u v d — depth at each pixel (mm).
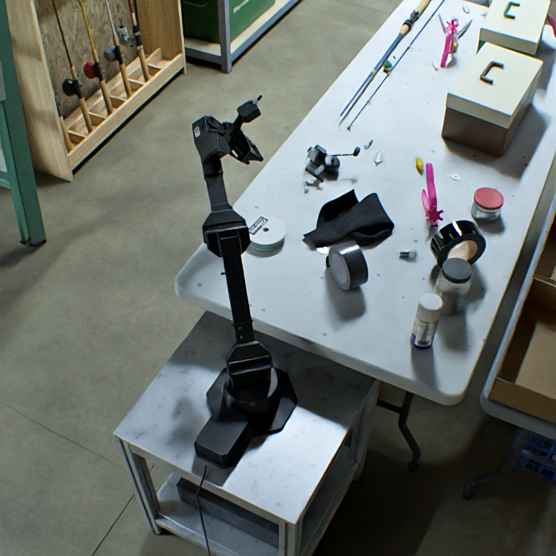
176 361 1865
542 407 1564
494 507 2227
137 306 2767
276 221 1963
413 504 2242
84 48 3378
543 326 1761
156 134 3450
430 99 2384
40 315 2737
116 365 2591
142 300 2786
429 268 1892
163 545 2155
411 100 2378
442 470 2319
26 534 2163
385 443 2387
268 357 1714
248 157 1838
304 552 2004
